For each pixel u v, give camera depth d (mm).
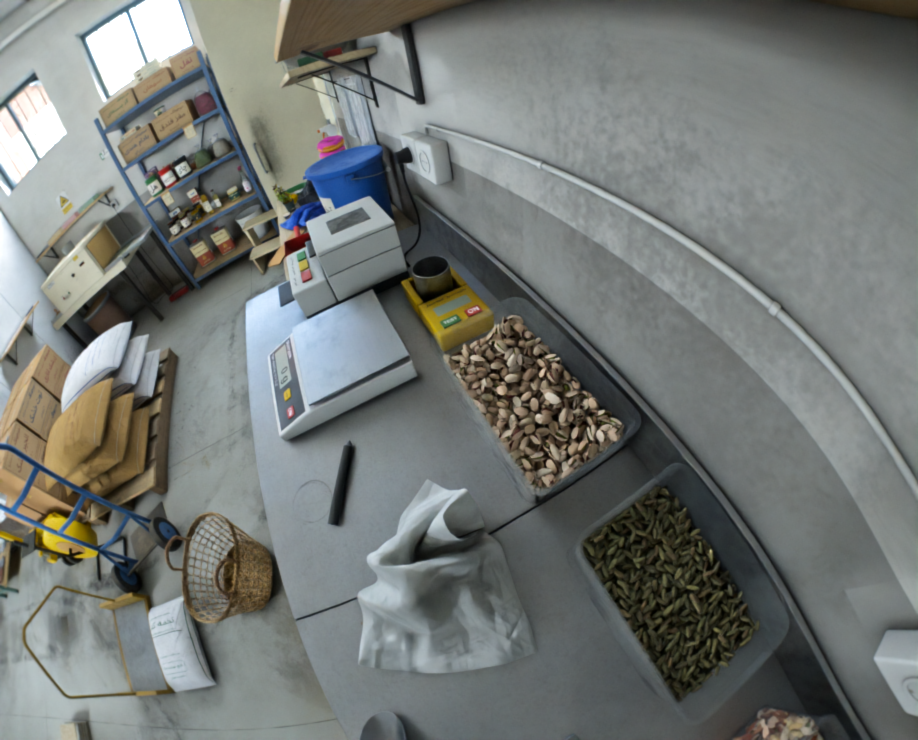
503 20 240
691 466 315
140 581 1038
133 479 1313
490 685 275
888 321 81
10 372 1094
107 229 1900
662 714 200
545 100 280
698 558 264
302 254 694
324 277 624
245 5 666
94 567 1061
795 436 184
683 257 242
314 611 348
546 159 337
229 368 1880
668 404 342
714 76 120
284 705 754
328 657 308
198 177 2269
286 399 519
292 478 472
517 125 344
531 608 327
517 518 401
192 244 2464
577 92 238
